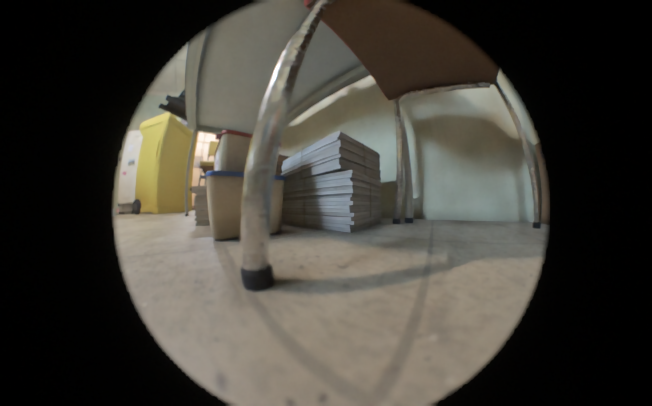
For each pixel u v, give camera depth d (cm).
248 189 7.6
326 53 37.2
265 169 7.9
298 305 6.9
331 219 30.9
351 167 31.1
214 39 16.1
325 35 27.9
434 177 42.4
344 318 5.9
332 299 7.6
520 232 11.7
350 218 27.9
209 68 28.6
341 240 22.7
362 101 59.5
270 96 7.2
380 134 55.5
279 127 8.1
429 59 15.9
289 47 6.8
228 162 21.3
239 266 11.2
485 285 5.2
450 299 5.5
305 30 6.6
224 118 71.4
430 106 38.8
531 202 15.8
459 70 14.9
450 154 37.2
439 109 36.6
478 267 7.7
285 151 108.3
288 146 105.2
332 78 53.3
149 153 69.5
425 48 13.4
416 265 11.2
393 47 15.8
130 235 10.3
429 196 44.2
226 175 19.0
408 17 7.5
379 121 55.0
